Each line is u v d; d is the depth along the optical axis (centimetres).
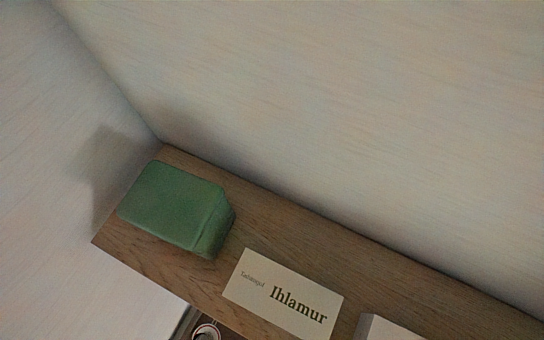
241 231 45.9
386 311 40.6
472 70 14.8
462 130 18.5
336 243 44.8
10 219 35.1
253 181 49.5
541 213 21.7
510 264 30.9
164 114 41.8
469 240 30.6
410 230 35.7
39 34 30.0
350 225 44.9
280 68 21.6
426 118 19.1
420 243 37.7
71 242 44.9
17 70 29.6
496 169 19.9
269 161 38.3
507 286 36.2
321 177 34.8
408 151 22.9
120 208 34.5
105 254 53.8
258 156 38.6
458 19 13.1
